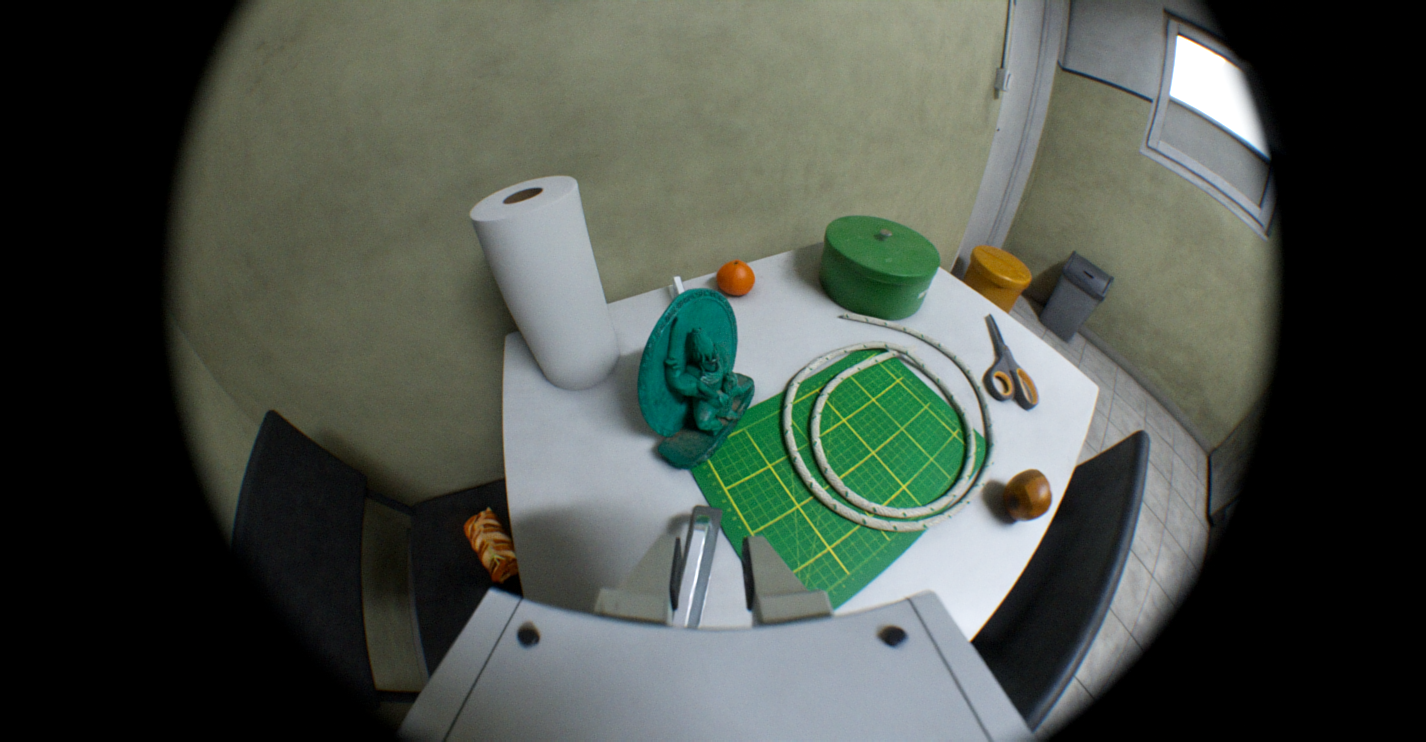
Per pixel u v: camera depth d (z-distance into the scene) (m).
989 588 0.144
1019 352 0.373
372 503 0.437
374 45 0.164
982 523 0.198
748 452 0.294
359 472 0.277
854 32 0.433
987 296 1.248
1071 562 0.116
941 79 0.585
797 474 0.272
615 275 0.494
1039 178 1.368
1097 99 0.842
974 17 0.517
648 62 0.344
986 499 0.217
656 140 0.409
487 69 0.258
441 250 0.334
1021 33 0.797
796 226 0.620
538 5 0.244
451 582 0.282
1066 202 1.239
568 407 0.335
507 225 0.224
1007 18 0.562
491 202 0.256
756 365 0.393
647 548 0.216
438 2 0.182
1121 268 0.971
